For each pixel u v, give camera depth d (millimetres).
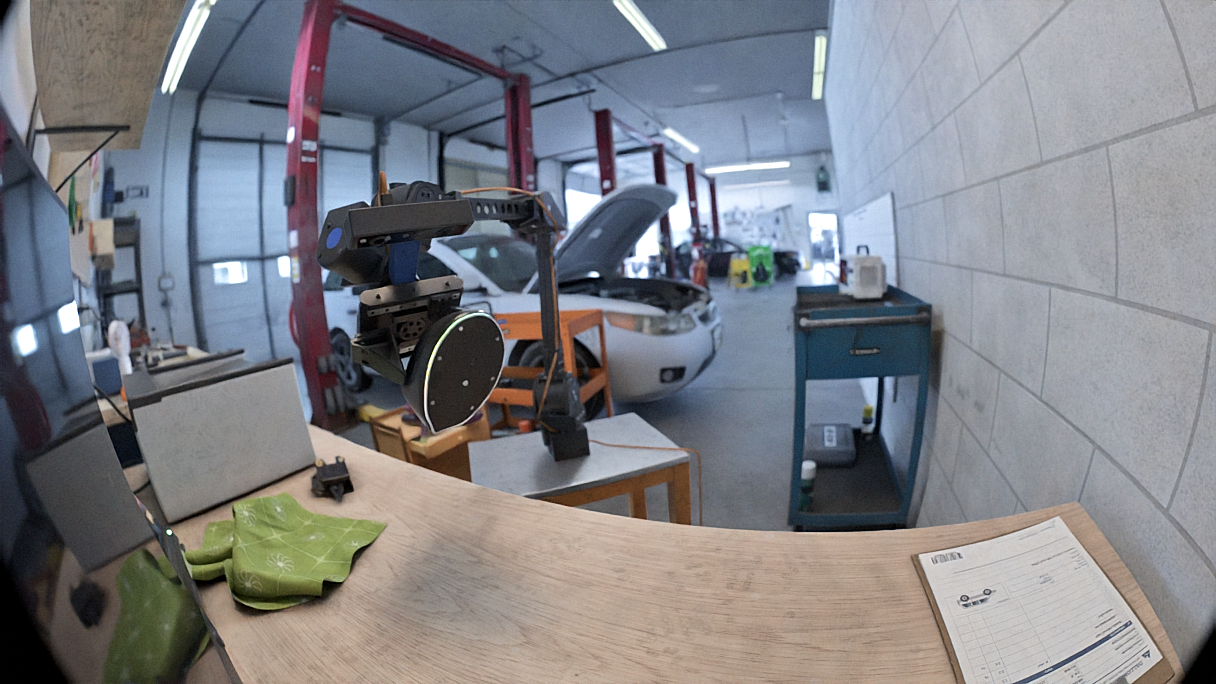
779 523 1523
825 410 2608
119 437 486
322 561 390
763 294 9315
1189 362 135
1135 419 224
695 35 5687
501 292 2983
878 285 1487
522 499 598
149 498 380
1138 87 173
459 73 6112
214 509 433
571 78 7063
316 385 2672
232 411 513
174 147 3416
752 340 4952
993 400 701
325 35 2541
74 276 622
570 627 336
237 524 328
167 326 3466
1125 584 122
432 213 370
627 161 14143
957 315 964
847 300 1580
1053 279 462
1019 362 589
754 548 435
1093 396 330
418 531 497
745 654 278
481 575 415
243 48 3317
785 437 2321
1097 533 213
